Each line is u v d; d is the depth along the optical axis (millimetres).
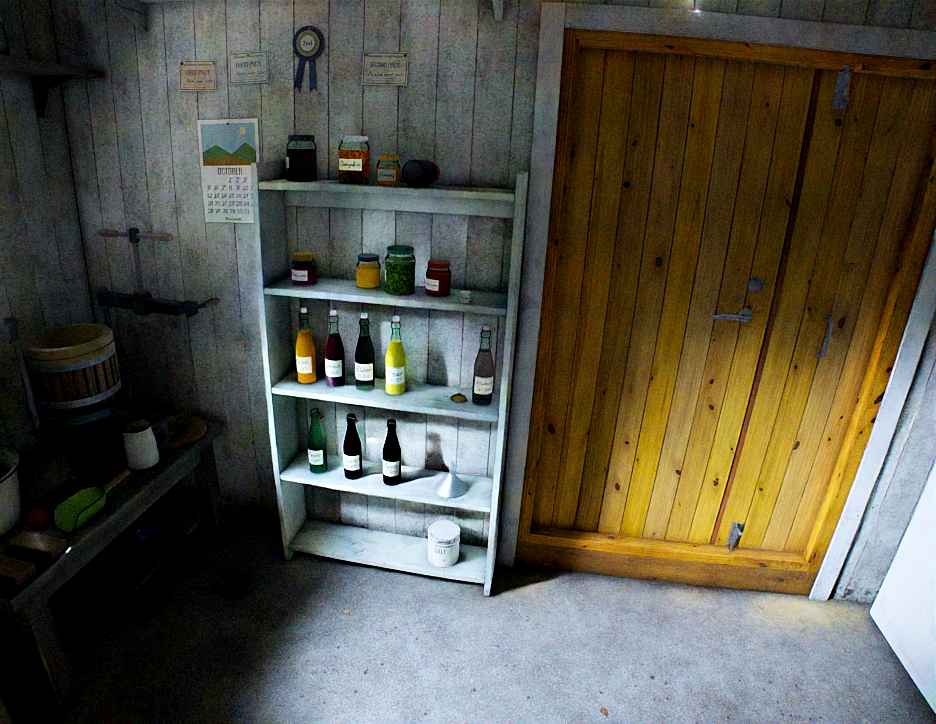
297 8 1631
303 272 1774
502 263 1817
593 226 1766
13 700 1473
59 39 1784
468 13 1562
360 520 2263
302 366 1901
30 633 1345
